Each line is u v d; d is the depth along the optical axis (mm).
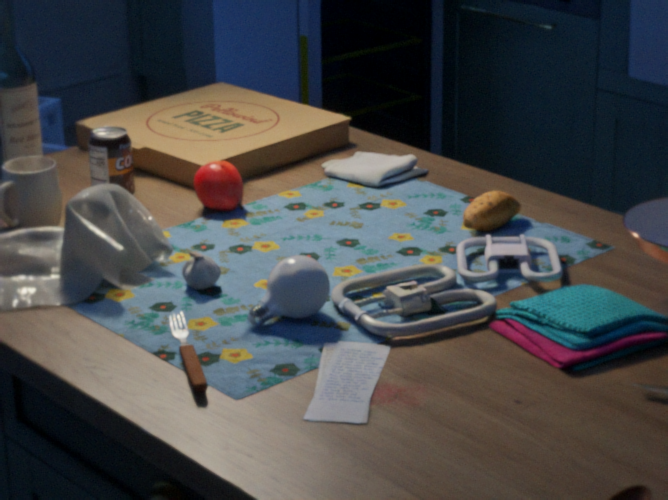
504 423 1692
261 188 2409
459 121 4599
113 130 2329
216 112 2632
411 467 1607
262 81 4290
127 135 2315
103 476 1888
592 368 1813
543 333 1868
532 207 2314
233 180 2289
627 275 2069
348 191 2388
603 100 4145
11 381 2007
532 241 2140
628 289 2025
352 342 1881
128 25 5829
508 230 2225
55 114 3576
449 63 4555
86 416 1786
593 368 1813
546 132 4344
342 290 1994
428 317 1950
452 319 1908
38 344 1896
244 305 1993
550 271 2083
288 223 2264
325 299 1933
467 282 2052
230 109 2647
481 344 1878
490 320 1942
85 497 1933
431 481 1580
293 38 4124
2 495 2124
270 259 2136
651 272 2077
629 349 1841
